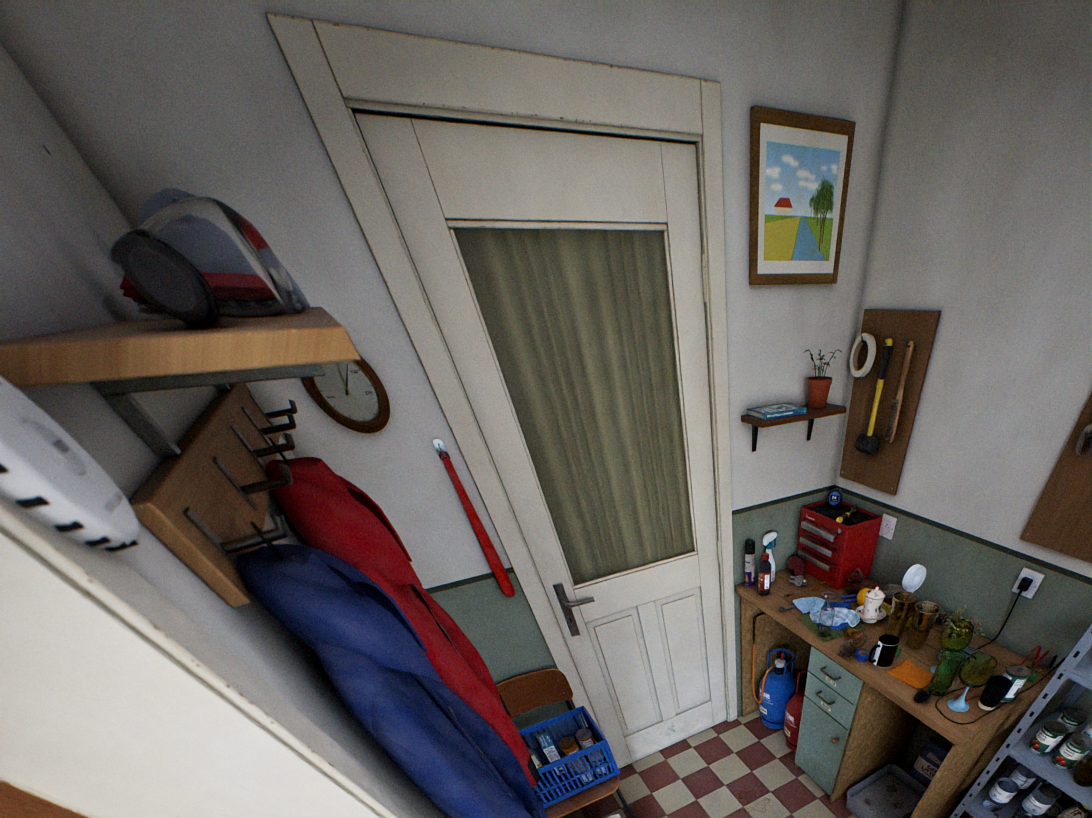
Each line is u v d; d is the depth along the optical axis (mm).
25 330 347
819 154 1186
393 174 875
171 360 315
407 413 1096
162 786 352
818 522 1879
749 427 1586
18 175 469
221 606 406
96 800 334
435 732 542
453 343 1068
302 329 337
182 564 382
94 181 697
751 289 1316
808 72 1085
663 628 1999
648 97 971
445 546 1323
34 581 252
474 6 802
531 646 1685
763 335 1415
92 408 377
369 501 840
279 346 336
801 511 1933
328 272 903
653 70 957
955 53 1061
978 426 1385
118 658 291
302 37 735
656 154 1046
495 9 815
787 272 1325
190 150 751
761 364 1469
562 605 1652
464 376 1115
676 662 2175
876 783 2307
